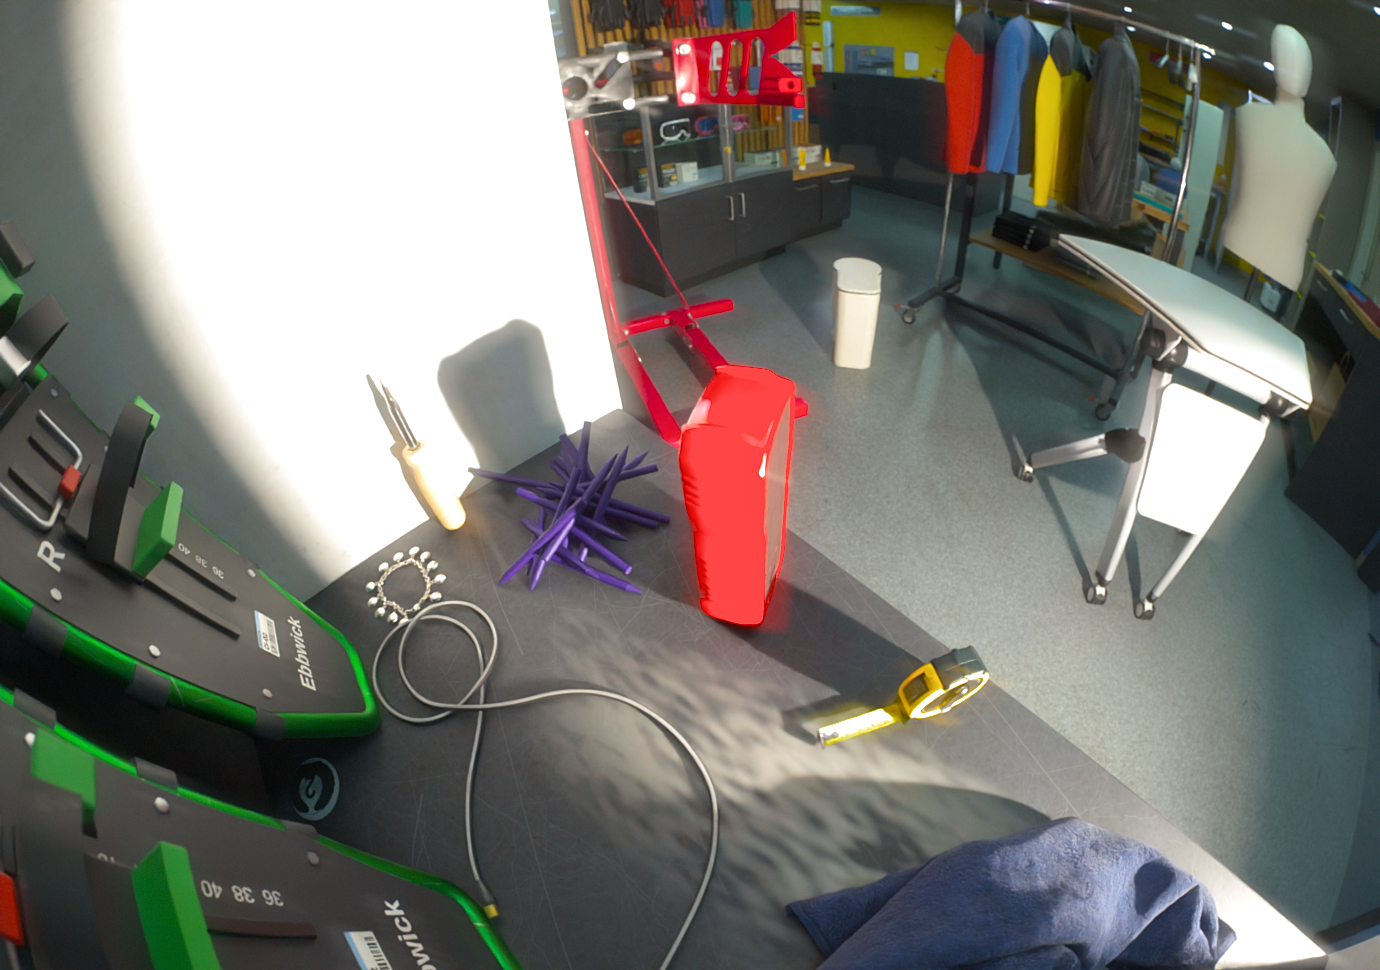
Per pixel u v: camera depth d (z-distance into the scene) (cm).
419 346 42.1
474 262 41.4
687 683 37.2
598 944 24.2
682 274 242.4
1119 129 90.9
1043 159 121.3
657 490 51.7
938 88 287.2
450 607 43.6
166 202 20.0
